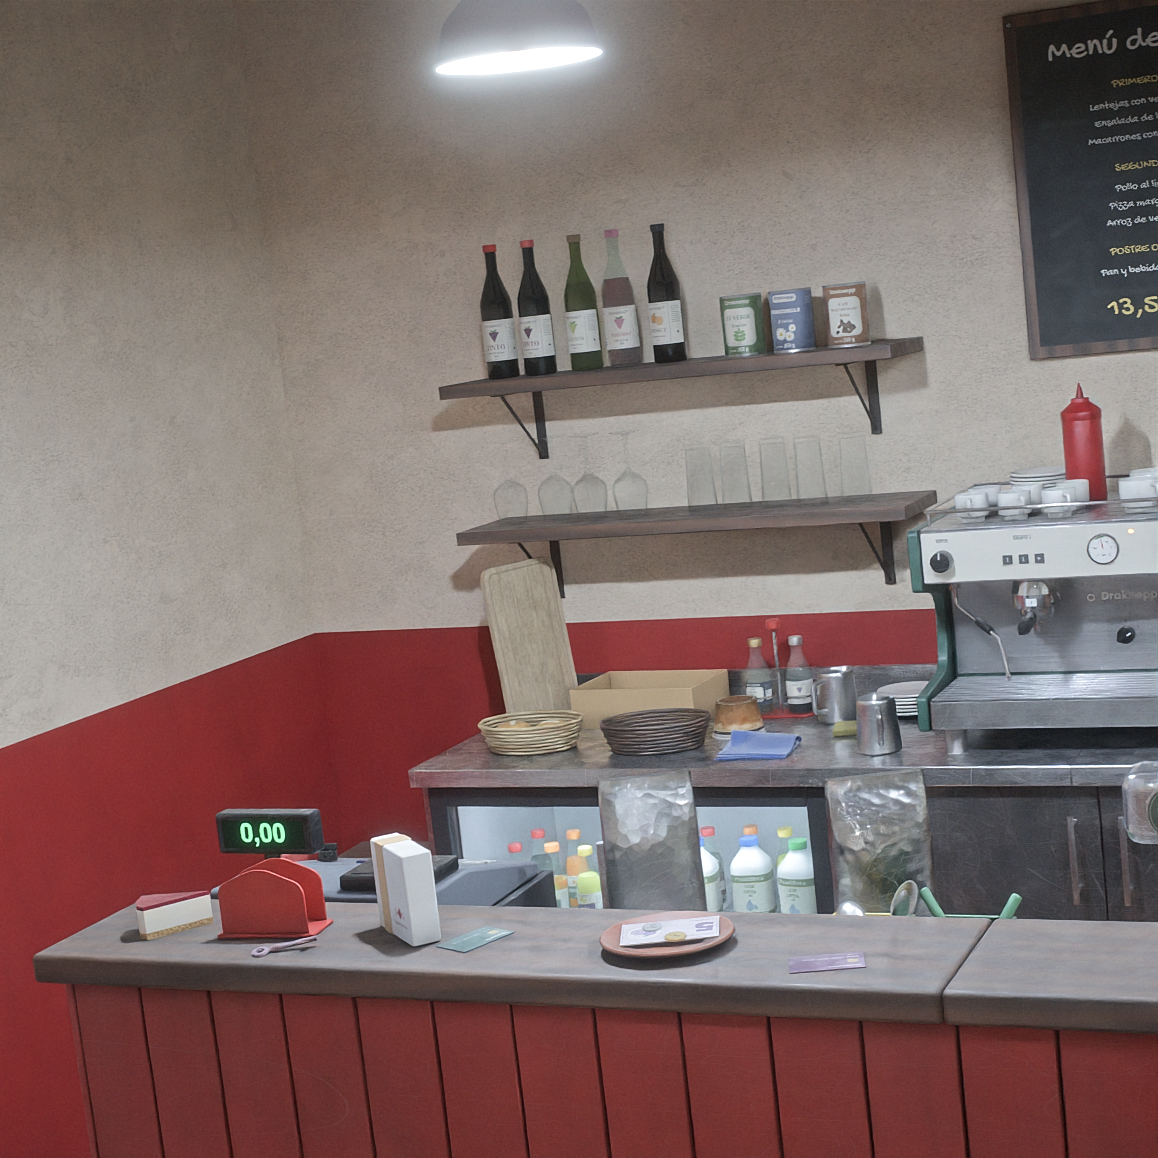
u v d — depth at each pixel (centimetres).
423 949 256.8
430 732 509.3
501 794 437.6
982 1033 226.3
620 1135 247.1
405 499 500.9
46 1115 418.3
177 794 463.0
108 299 448.2
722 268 458.2
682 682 472.6
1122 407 428.1
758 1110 239.0
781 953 240.2
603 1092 248.0
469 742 463.4
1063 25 417.3
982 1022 220.7
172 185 471.3
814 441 456.4
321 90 491.2
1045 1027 218.0
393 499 502.3
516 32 259.7
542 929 259.5
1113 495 419.9
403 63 481.3
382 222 490.6
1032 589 396.2
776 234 451.9
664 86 456.5
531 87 469.3
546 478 484.6
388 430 499.6
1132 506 388.3
